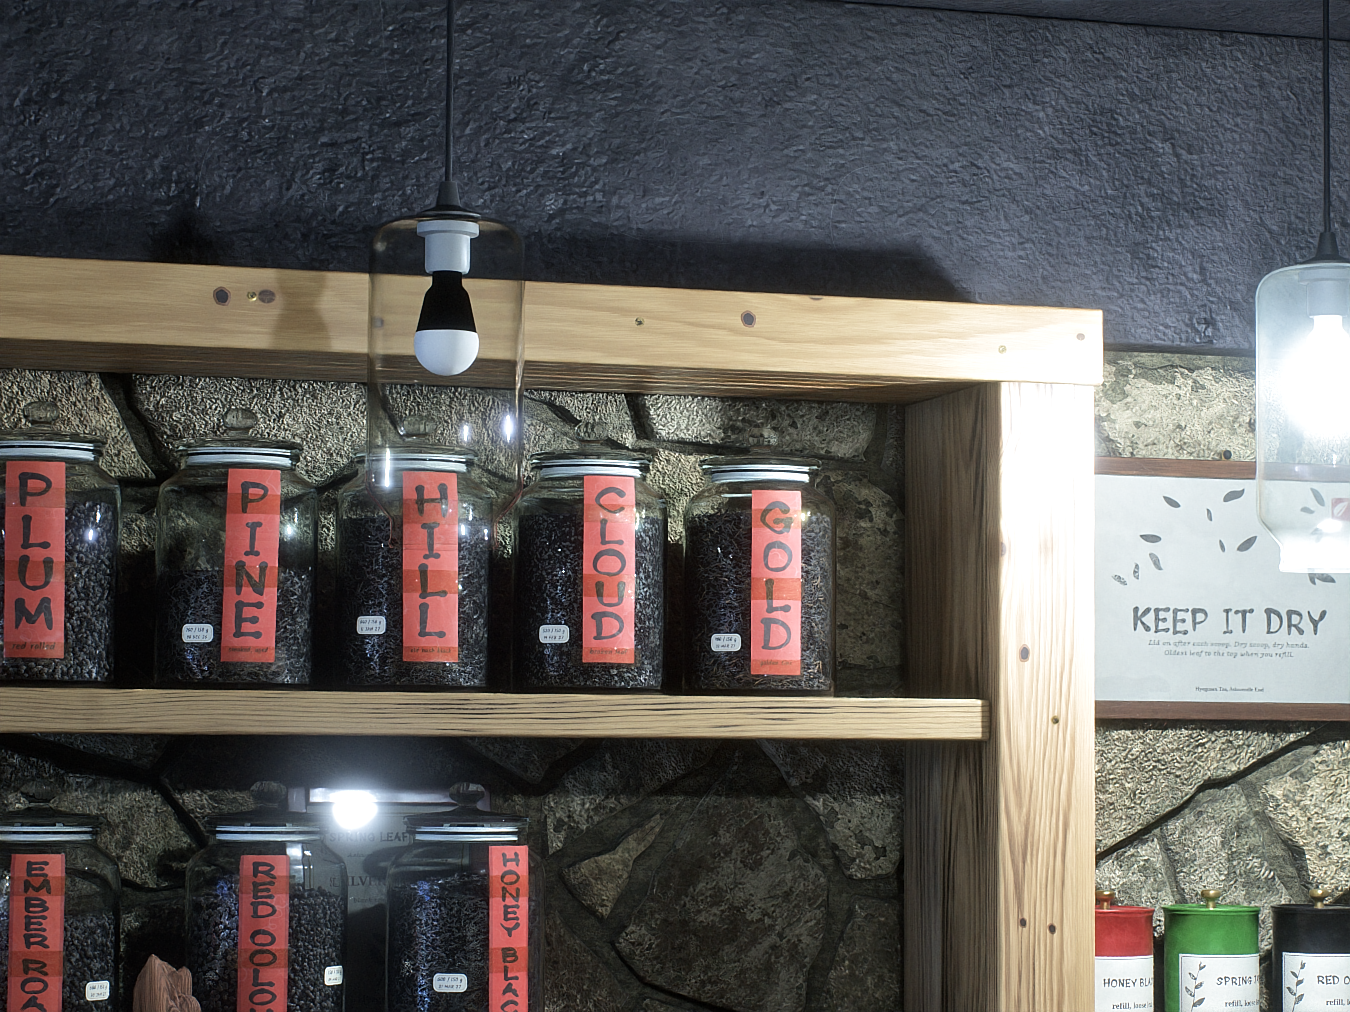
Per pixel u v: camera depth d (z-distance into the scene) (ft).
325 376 11.569
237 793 11.562
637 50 12.029
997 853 11.316
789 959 12.131
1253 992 12.189
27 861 10.629
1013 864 11.314
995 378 11.393
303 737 11.677
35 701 10.457
